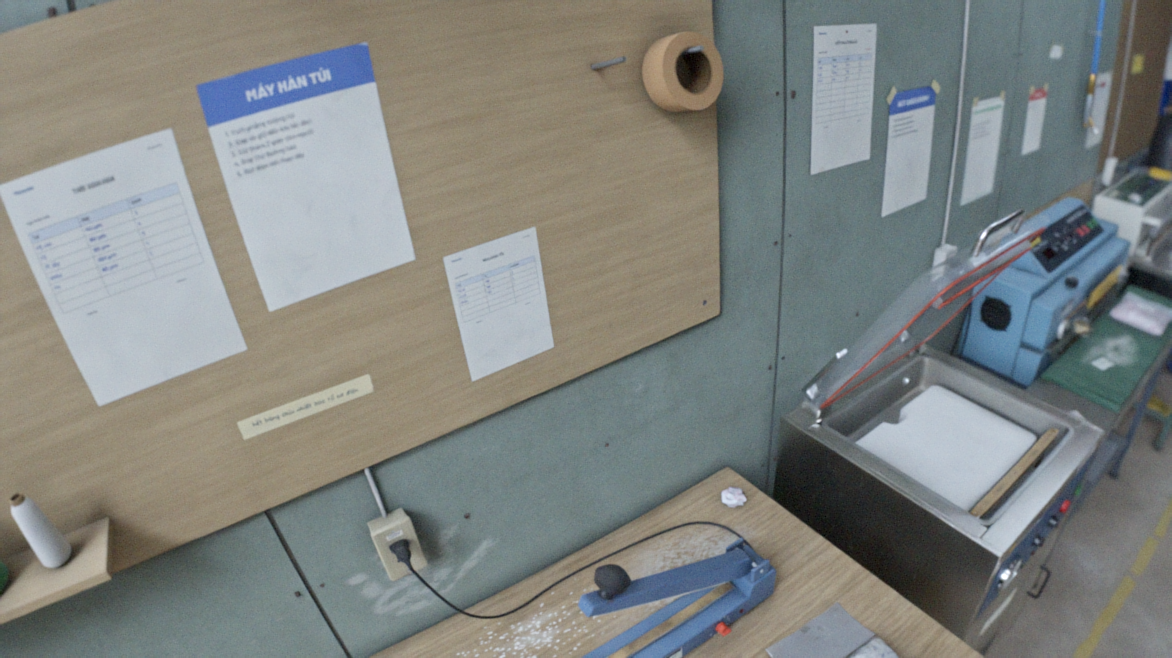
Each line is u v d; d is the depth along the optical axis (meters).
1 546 0.673
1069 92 1.875
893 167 1.409
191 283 0.714
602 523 1.326
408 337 0.908
